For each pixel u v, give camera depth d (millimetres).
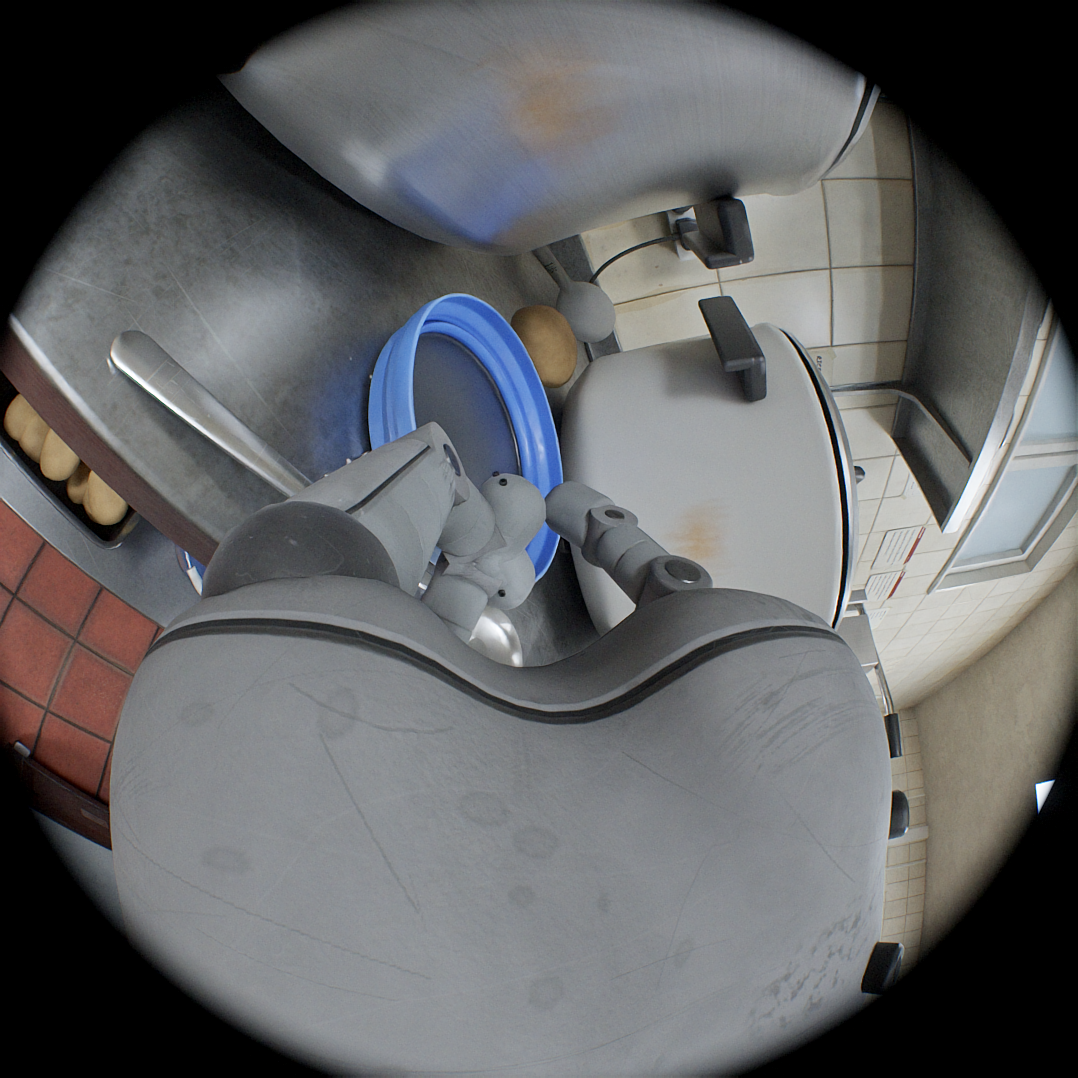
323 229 144
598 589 340
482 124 94
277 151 109
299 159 122
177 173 70
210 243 93
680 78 72
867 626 607
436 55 63
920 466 583
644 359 344
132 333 72
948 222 266
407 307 206
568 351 335
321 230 143
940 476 517
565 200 148
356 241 165
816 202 374
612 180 133
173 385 85
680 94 79
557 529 171
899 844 1734
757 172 123
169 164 66
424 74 70
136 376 74
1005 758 1035
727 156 112
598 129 99
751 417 269
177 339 89
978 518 723
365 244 172
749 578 284
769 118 83
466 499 96
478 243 178
